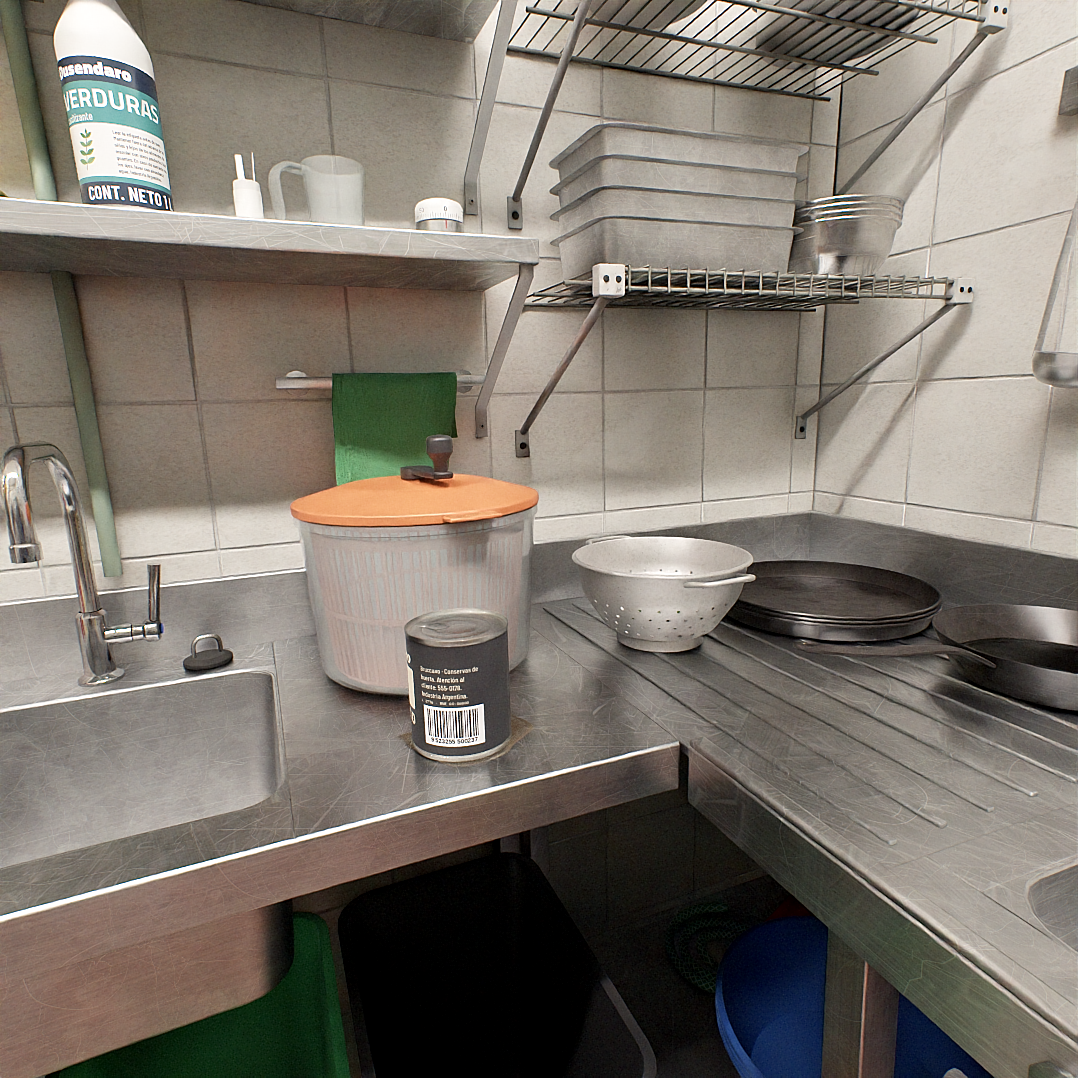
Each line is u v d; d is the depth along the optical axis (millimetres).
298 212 922
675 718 722
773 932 1102
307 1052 983
